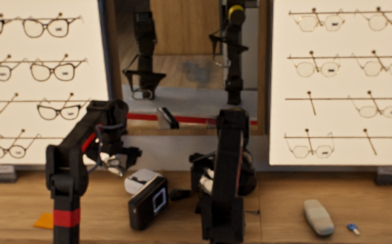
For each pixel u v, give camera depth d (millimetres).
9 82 1898
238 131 1259
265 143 1990
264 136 1978
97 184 1996
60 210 1347
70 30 1802
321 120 1881
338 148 1923
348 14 1718
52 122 1954
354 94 1832
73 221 1348
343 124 1882
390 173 1923
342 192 1894
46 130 1970
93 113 1471
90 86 1884
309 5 1714
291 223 1749
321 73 1808
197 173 1420
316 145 1923
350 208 1810
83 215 1828
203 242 1688
